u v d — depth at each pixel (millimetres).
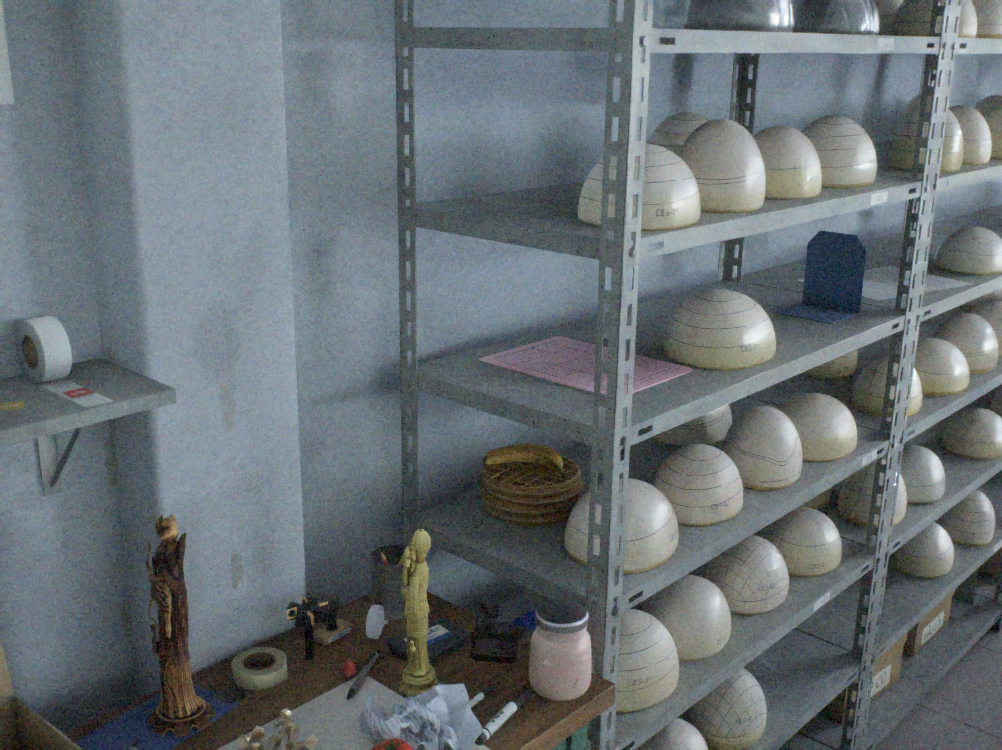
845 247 2217
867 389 2456
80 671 1606
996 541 3084
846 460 2183
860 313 2230
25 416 1283
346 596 1983
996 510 3290
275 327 1588
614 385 1505
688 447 1918
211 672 1607
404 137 1691
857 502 2524
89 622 1600
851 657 2489
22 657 1533
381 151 1822
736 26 1666
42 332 1374
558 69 2106
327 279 1794
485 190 2027
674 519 1776
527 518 1864
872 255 2848
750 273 2603
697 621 1959
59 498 1523
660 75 2355
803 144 1872
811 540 2273
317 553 1907
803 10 1886
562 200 1815
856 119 3088
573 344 1961
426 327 1989
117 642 1643
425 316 1981
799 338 2034
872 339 2124
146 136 1376
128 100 1350
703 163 1698
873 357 2906
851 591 2790
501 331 2146
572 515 1752
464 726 1472
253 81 1474
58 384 1400
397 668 1624
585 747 1615
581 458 2173
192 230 1453
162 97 1381
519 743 1455
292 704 1533
